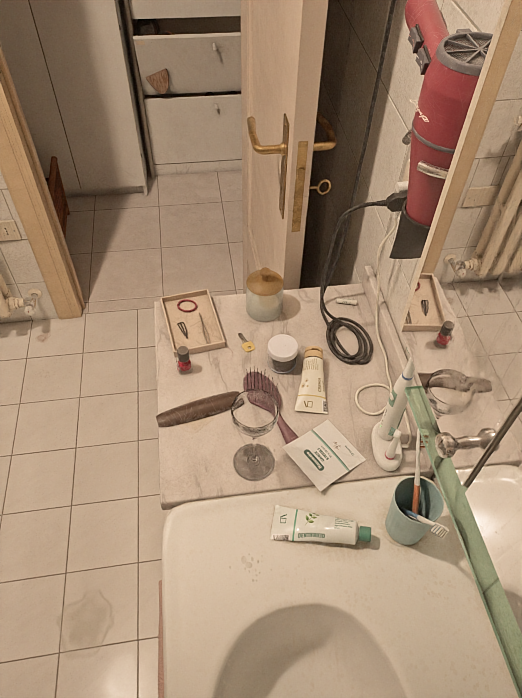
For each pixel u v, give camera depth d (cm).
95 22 216.6
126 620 158.6
